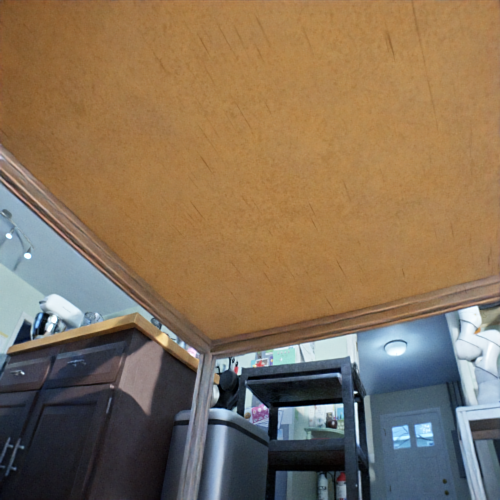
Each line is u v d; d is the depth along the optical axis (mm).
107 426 1161
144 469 1245
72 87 440
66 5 364
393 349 4479
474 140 431
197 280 733
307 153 482
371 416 5771
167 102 447
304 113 439
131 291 727
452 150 447
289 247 628
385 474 5127
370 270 650
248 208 570
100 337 1492
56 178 563
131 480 1180
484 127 416
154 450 1314
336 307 752
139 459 1238
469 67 367
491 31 336
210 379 883
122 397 1248
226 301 779
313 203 547
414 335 4346
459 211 521
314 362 1861
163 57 403
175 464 1206
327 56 383
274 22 363
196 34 380
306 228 589
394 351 4491
